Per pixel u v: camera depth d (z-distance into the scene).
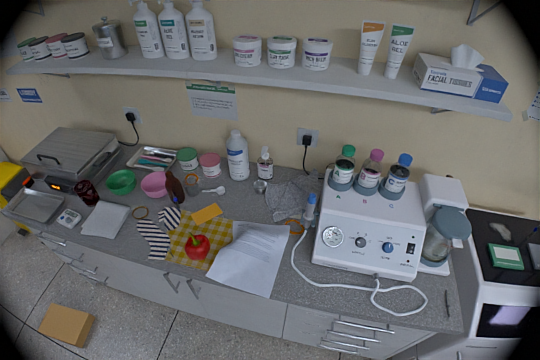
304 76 0.701
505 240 0.859
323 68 0.725
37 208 1.021
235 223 0.967
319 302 0.766
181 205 1.033
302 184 1.057
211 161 1.100
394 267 0.768
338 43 0.778
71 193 1.019
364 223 0.784
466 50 0.605
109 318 1.523
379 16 0.694
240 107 1.034
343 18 0.723
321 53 0.691
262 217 0.987
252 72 0.722
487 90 0.604
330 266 0.824
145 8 0.731
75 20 0.907
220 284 0.828
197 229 0.951
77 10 0.875
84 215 0.998
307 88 0.688
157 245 0.902
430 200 0.769
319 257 0.809
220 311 1.220
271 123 1.052
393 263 0.768
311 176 1.119
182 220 0.981
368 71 0.700
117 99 1.157
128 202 1.046
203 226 0.960
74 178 1.011
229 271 0.826
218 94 1.013
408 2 0.647
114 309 1.564
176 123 1.178
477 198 1.051
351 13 0.708
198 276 0.828
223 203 1.038
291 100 0.958
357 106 0.911
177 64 0.778
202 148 1.252
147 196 1.068
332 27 0.749
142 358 1.373
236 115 1.063
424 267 0.798
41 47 0.876
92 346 1.399
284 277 0.823
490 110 0.593
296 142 1.089
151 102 1.124
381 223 0.776
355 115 0.937
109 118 1.260
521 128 0.787
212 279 0.820
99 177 1.108
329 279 0.816
